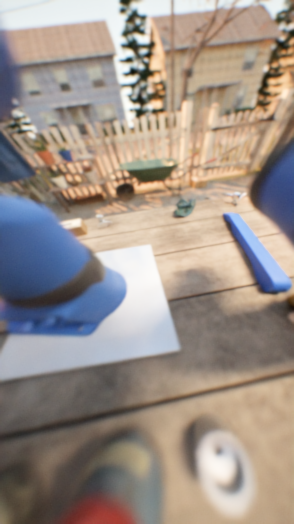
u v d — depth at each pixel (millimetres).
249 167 2683
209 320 233
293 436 145
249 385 176
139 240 408
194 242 378
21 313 183
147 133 2009
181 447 147
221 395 171
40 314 179
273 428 150
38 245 112
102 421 165
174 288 283
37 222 109
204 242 374
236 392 171
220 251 344
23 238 101
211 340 213
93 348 211
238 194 473
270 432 148
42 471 145
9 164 1879
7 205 99
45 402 182
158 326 225
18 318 194
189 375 187
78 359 203
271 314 230
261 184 126
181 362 197
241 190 2237
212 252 345
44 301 148
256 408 161
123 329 227
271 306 240
